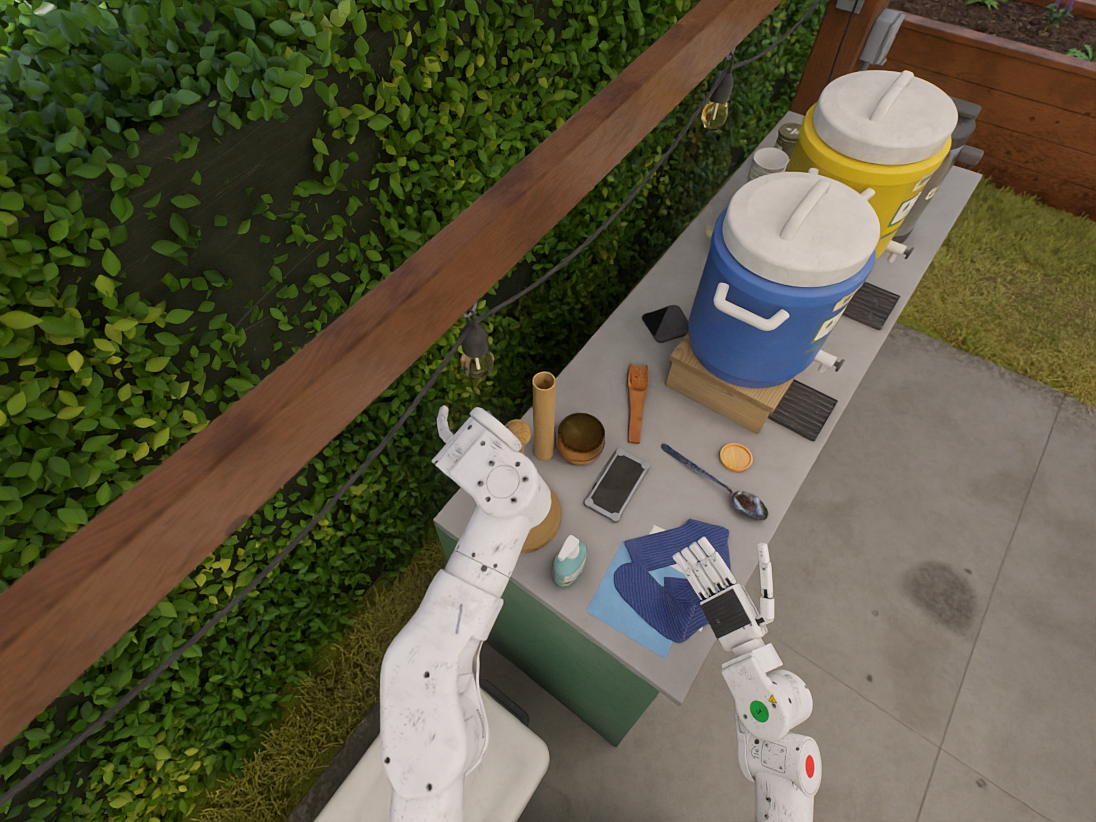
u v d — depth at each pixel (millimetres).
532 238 766
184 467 517
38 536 1013
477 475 771
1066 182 3104
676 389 1545
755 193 1197
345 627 2121
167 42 929
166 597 1318
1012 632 2115
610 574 1300
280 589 1638
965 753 1931
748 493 1383
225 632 1576
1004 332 2796
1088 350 2740
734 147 3167
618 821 1835
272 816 1859
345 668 2063
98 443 981
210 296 1069
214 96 937
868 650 2081
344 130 1127
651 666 1207
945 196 1919
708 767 1905
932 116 1311
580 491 1403
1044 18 3110
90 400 951
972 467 2436
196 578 1350
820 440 1472
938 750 1938
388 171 1234
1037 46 2989
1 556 995
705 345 1362
